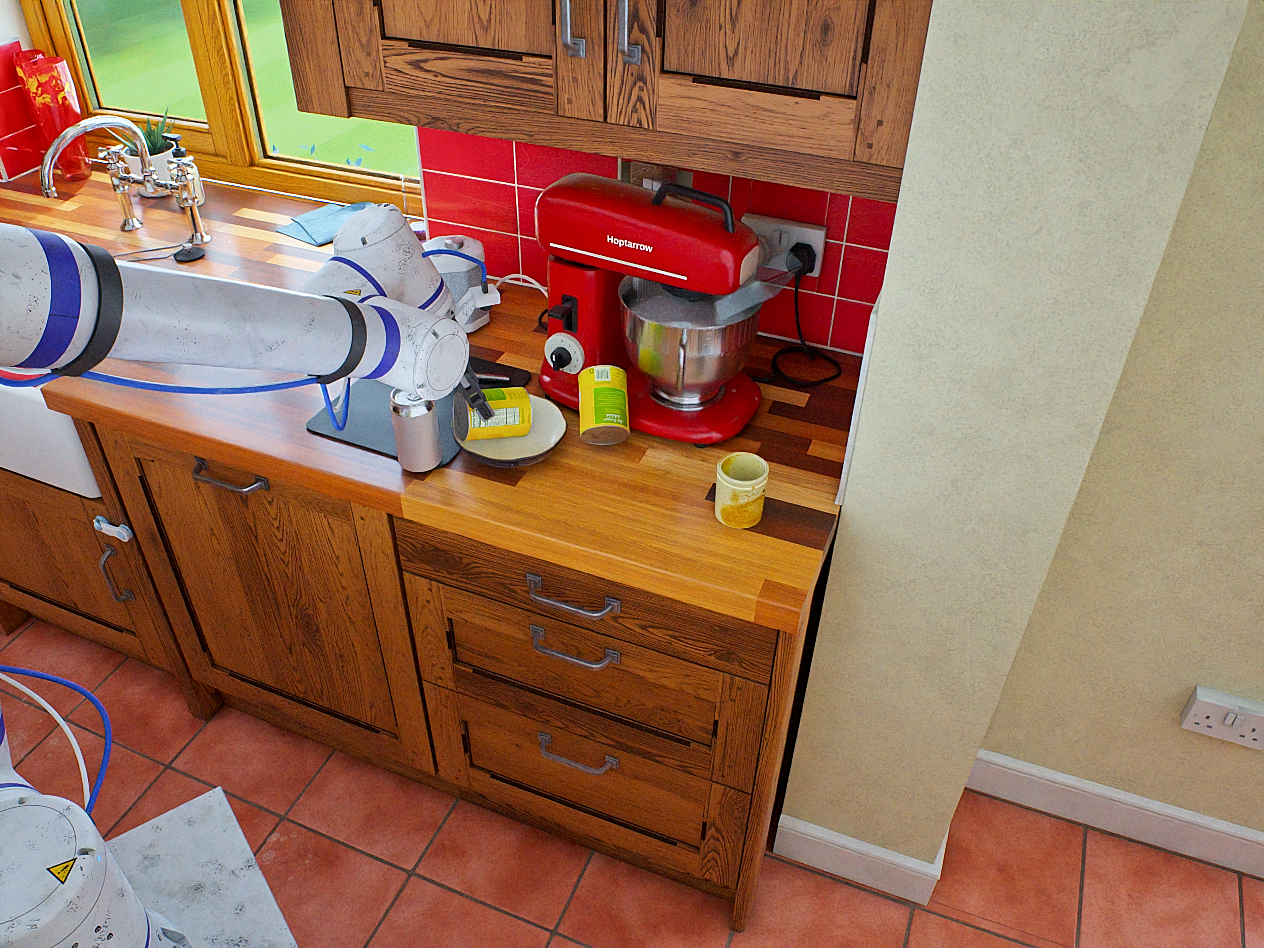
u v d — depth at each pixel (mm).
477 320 1810
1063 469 1270
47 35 2341
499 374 1703
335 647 1835
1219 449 1489
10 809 919
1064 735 1945
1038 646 1843
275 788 2093
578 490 1464
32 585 2208
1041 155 1063
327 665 1884
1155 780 1920
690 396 1564
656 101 1292
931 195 1136
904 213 1160
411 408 1413
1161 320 1414
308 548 1683
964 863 1973
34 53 2387
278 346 972
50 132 2490
